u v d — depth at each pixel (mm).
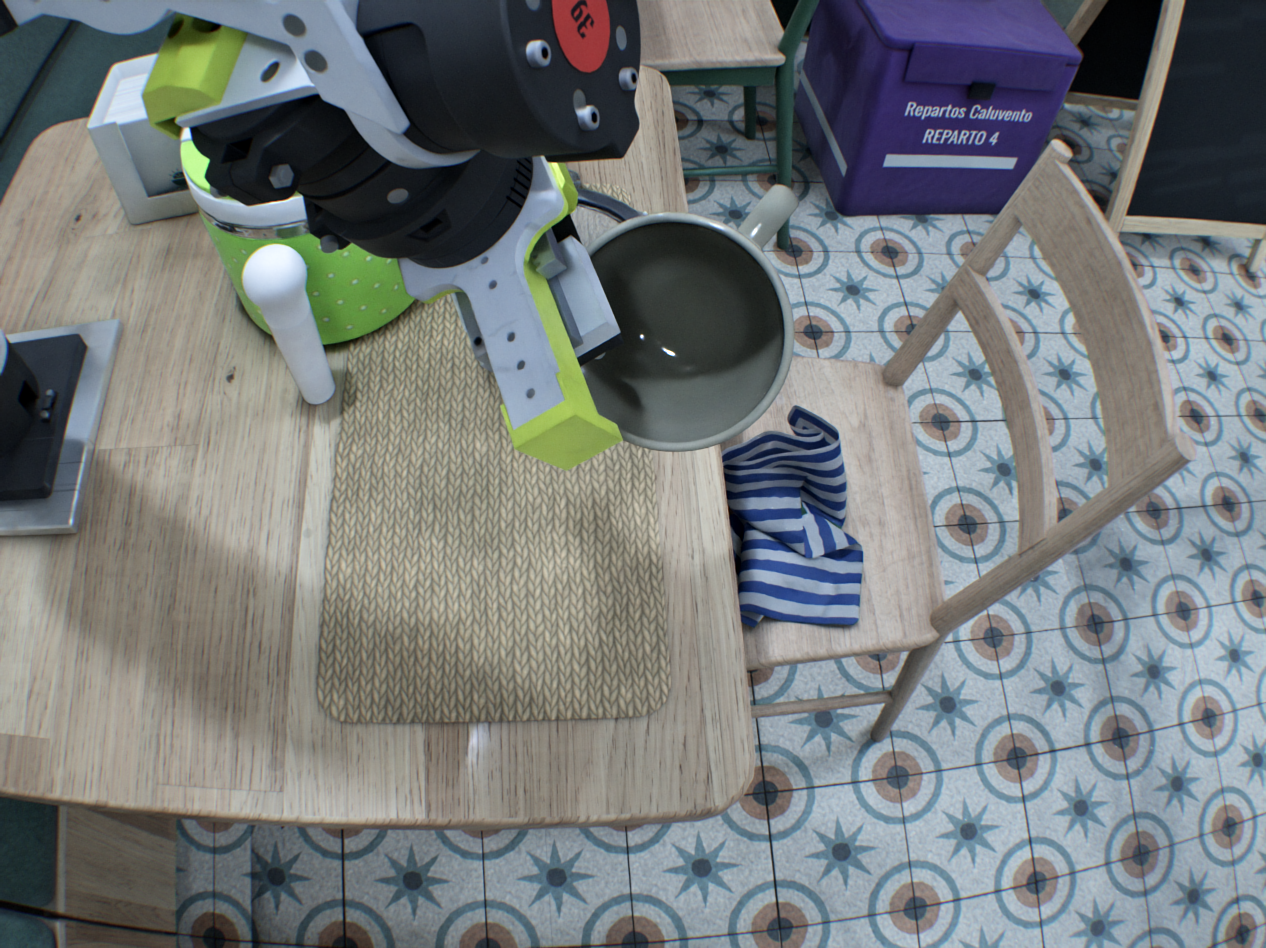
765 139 1914
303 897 1144
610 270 390
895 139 1627
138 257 720
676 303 413
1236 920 1137
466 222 261
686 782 536
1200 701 1330
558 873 1188
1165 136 1548
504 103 176
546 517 615
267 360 670
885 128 1600
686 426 389
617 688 560
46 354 633
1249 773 1264
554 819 522
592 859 1200
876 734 1265
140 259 719
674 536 615
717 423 382
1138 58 1754
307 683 552
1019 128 1620
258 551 594
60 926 731
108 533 593
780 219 348
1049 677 1350
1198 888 1170
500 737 544
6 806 731
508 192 273
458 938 1134
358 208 246
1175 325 1735
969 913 1169
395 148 199
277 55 197
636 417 391
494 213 273
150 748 522
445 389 660
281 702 545
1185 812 1236
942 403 1594
